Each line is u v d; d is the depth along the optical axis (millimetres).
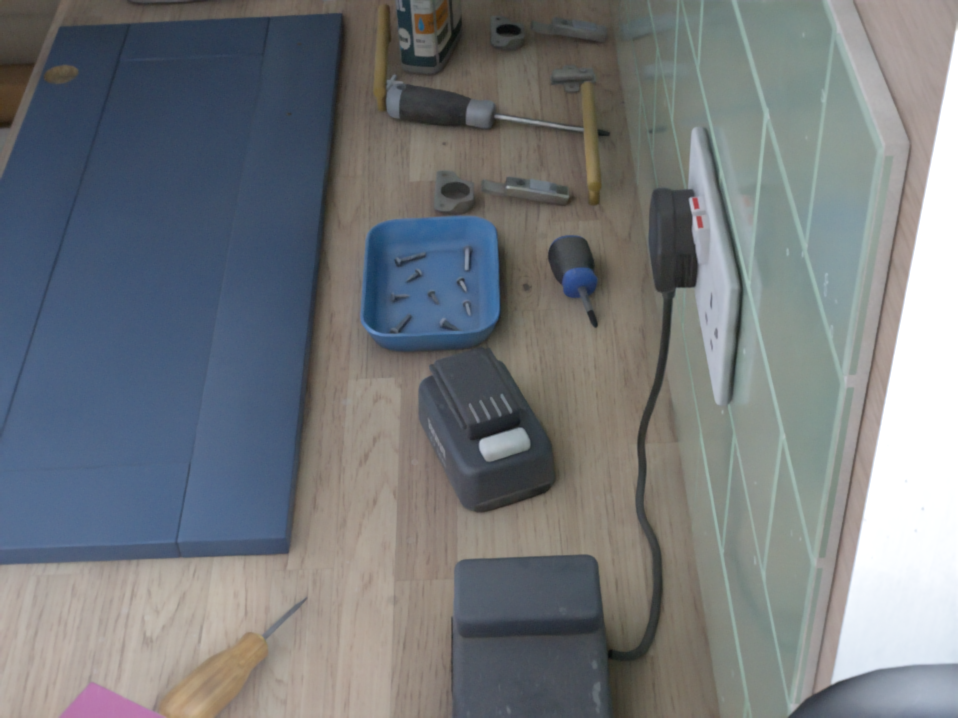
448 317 1200
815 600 626
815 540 603
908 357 508
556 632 904
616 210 1302
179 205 1311
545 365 1158
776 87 645
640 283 1227
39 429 1109
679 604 981
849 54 515
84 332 1189
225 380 1137
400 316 1204
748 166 725
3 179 1350
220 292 1218
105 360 1163
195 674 922
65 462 1082
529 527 1036
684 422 1040
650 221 880
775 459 685
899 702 441
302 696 941
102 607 1002
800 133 598
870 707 443
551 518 1042
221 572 1020
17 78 2105
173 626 987
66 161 1366
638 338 1177
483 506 1043
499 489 1041
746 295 748
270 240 1264
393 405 1133
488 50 1510
